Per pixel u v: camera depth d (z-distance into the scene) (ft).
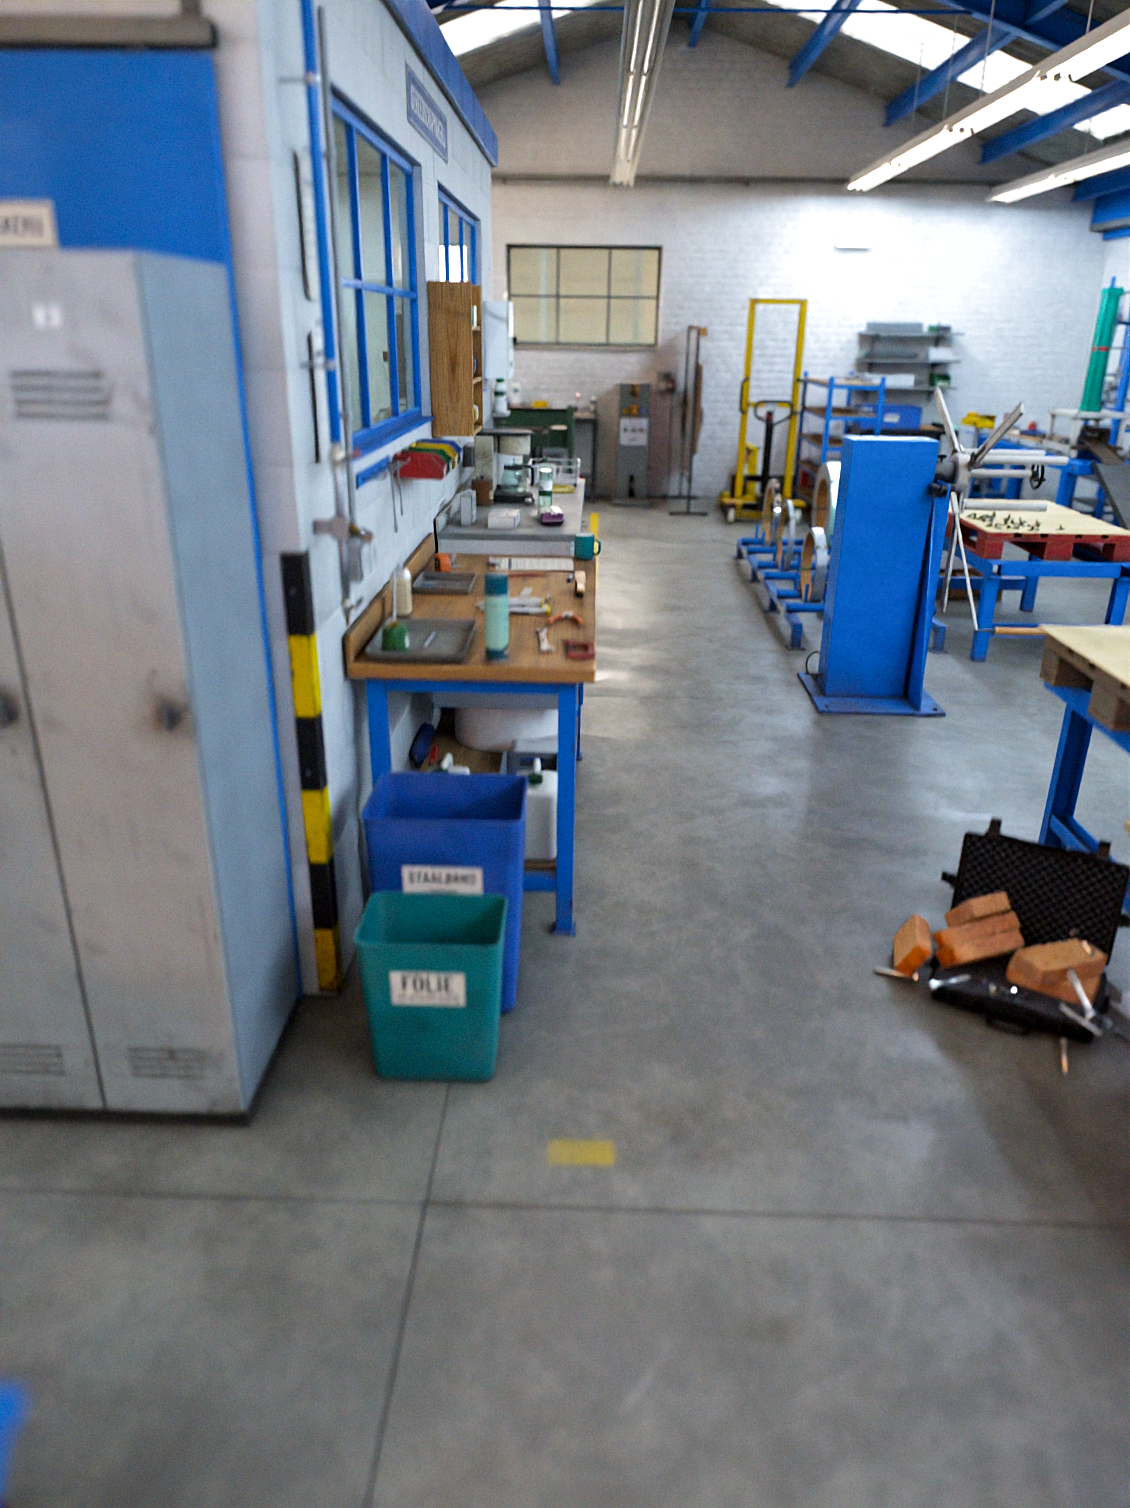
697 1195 7.177
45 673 6.324
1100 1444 5.603
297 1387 5.837
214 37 6.487
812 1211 7.061
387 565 11.060
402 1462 5.460
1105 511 32.635
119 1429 5.601
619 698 16.849
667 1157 7.503
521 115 33.150
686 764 14.320
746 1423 5.682
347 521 8.025
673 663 18.667
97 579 6.096
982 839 9.714
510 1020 8.963
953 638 20.478
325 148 8.195
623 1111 7.939
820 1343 6.139
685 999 9.281
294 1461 5.457
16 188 6.761
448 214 15.647
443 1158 7.463
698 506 35.486
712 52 32.377
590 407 36.121
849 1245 6.802
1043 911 9.634
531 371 36.018
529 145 33.458
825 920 10.566
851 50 29.543
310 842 8.684
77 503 5.933
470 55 29.306
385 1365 5.969
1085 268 34.347
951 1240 6.852
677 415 36.428
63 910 6.950
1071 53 16.976
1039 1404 5.808
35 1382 5.842
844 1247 6.787
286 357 7.289
